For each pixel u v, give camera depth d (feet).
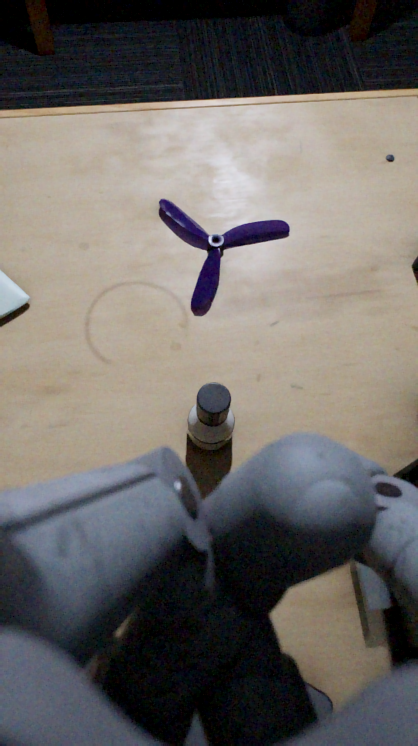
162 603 0.327
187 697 0.355
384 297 1.385
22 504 0.181
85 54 5.951
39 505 0.186
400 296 1.387
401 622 1.047
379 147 1.605
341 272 1.414
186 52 6.004
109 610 0.191
